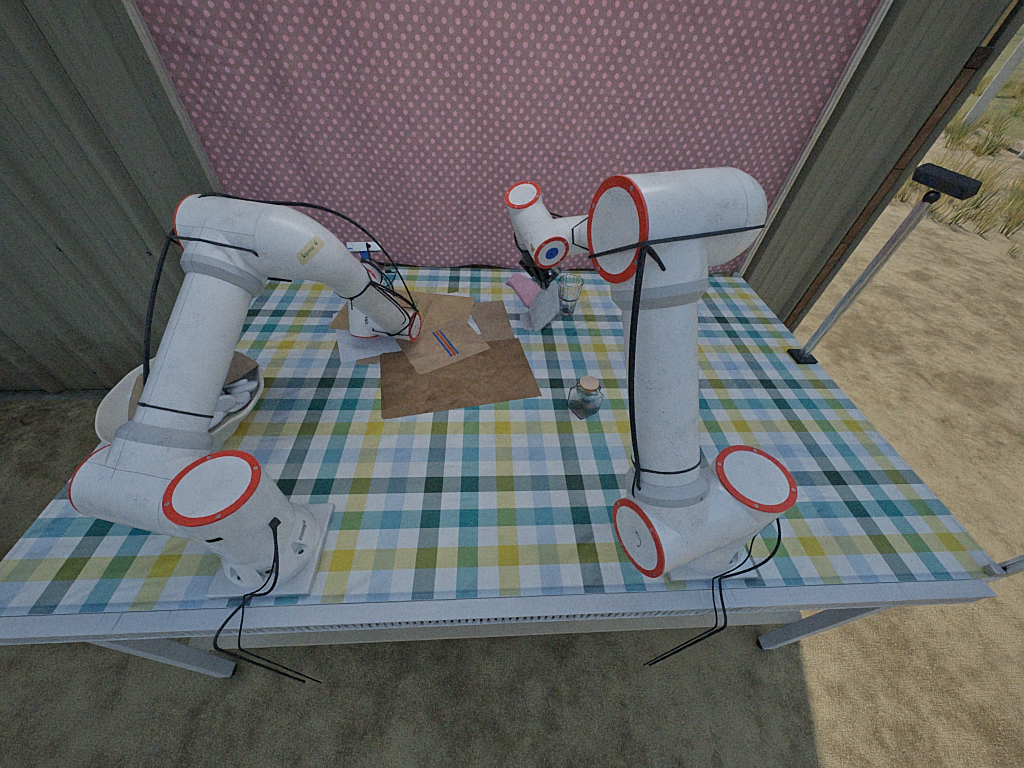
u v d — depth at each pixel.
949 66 1.209
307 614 0.623
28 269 1.463
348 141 1.122
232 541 0.530
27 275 1.484
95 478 0.526
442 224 1.296
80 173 1.248
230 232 0.589
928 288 3.157
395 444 0.856
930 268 3.416
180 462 0.550
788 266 1.711
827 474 0.863
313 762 1.067
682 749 1.127
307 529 0.658
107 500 0.521
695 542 0.526
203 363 0.585
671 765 1.102
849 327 2.699
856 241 1.611
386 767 1.068
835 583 0.699
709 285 1.416
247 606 0.625
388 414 0.911
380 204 1.251
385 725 1.128
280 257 0.600
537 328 1.156
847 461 0.892
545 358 1.084
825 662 1.297
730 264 1.480
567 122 1.103
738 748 1.135
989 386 2.339
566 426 0.918
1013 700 1.253
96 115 1.148
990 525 1.688
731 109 1.100
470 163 1.183
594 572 0.689
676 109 1.105
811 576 0.705
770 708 1.204
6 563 0.648
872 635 1.362
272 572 0.618
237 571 0.594
